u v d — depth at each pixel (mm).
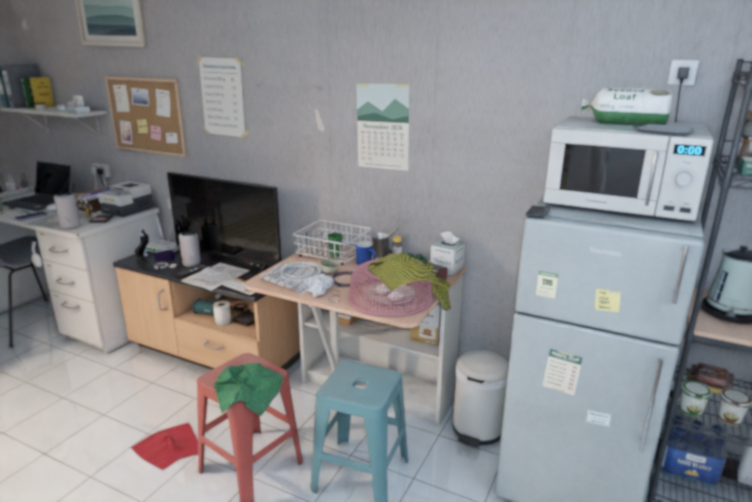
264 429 2548
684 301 1590
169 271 2895
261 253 2837
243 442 2056
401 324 2005
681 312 1603
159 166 3223
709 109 1913
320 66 2540
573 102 2102
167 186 3247
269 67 2666
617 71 2002
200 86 2895
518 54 2136
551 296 1767
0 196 3451
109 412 2657
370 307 2064
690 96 1926
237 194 2782
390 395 2061
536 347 1849
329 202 2760
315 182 2760
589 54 2026
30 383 2878
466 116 2307
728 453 2237
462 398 2427
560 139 1743
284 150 2783
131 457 2371
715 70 1869
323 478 2264
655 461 2192
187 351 2973
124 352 3170
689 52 1886
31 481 2239
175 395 2788
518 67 2152
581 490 1947
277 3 2536
